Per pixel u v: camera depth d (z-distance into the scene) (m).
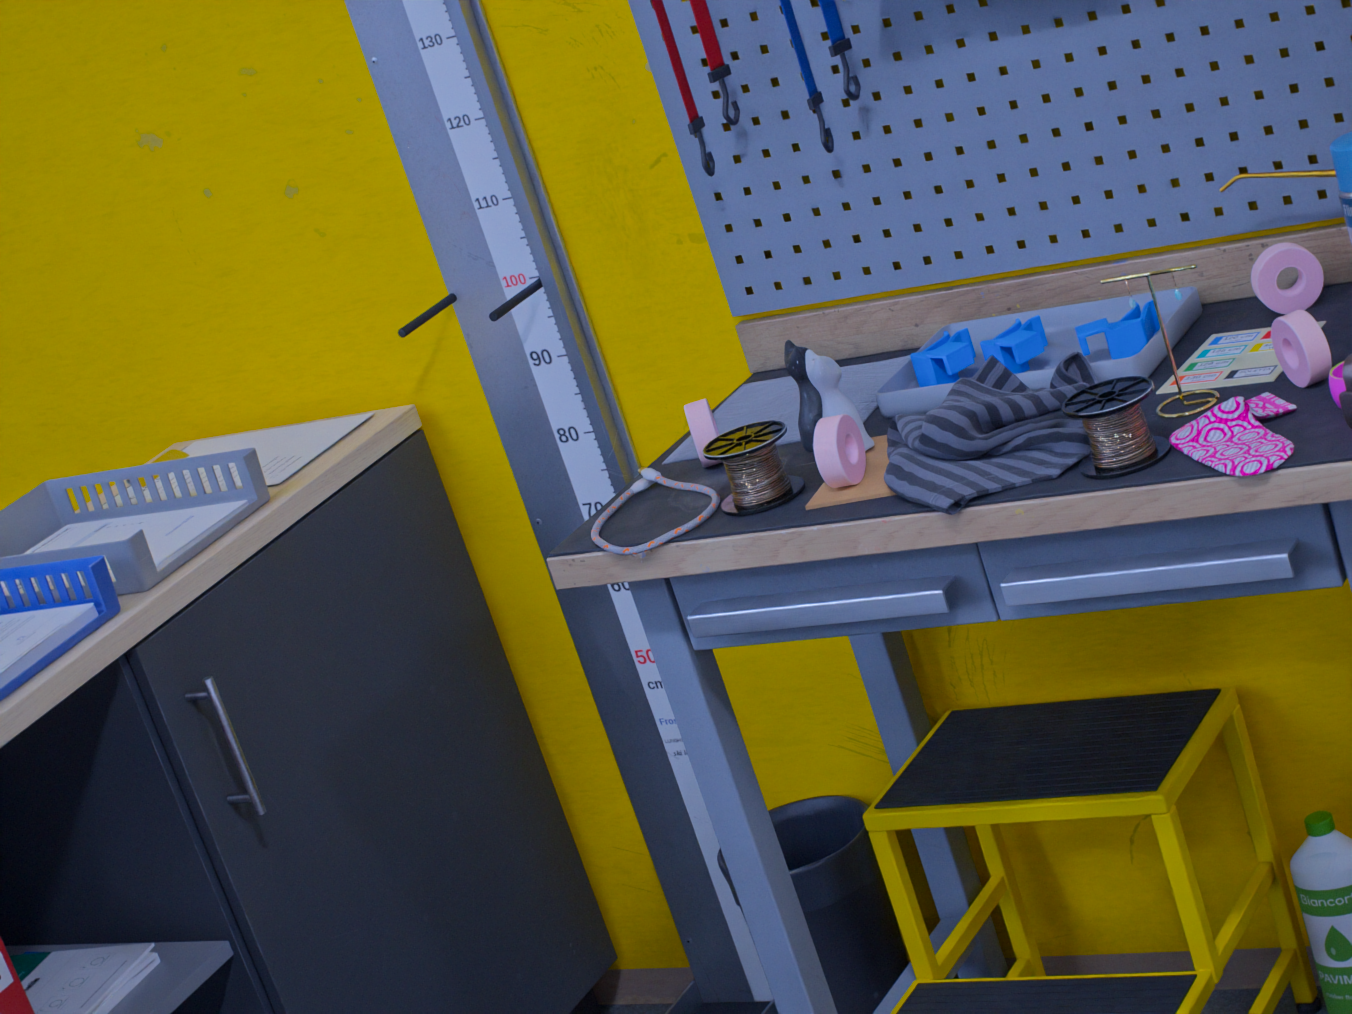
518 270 3.435
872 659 3.352
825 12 3.027
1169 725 3.138
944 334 3.105
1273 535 2.617
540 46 3.299
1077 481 2.658
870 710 3.479
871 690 3.372
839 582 2.861
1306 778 3.238
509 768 3.657
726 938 3.729
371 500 3.484
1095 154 3.021
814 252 3.230
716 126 3.219
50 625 3.109
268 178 3.561
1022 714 3.290
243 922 3.222
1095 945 3.472
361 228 3.527
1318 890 3.152
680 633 2.980
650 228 3.334
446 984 3.501
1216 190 2.975
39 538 3.513
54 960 3.273
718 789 3.044
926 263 3.187
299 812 3.311
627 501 3.034
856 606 2.822
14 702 2.959
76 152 3.687
